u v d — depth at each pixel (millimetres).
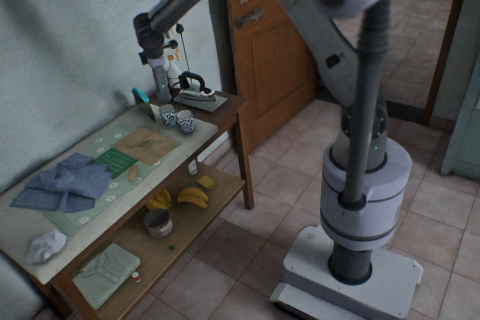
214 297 1935
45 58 1504
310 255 1792
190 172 2275
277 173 2609
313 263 1757
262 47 2448
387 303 1575
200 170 2311
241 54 2307
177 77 2010
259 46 2420
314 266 1744
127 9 1751
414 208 2254
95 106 1769
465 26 2319
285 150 2793
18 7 1365
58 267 1224
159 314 1893
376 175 1229
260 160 2733
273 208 2364
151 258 1841
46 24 1466
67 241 1279
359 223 1314
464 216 2173
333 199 1320
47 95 1558
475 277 1881
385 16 774
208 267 2078
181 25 1992
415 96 3171
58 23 1504
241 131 1974
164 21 1092
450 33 2384
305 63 2955
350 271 1618
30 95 1499
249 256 2107
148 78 1989
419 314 1767
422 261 1978
